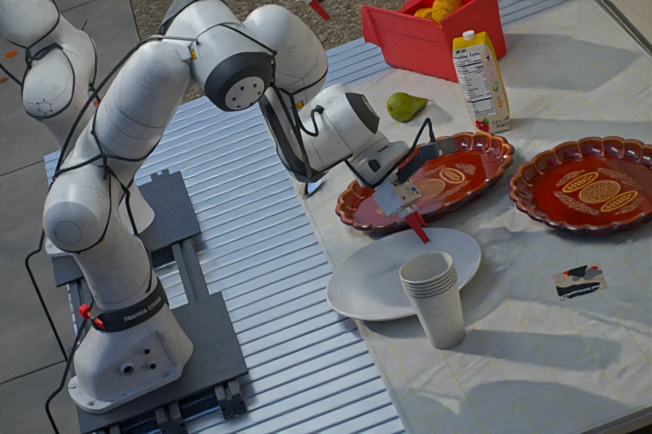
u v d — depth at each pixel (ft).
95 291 10.345
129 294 10.308
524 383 9.692
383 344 10.409
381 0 22.039
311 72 10.117
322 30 21.799
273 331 10.888
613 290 10.184
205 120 13.696
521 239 10.928
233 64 9.602
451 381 9.905
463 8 12.700
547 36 13.174
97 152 10.104
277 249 11.708
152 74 9.628
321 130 10.784
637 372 9.482
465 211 11.405
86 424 10.328
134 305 10.334
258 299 11.257
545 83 12.558
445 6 13.192
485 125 12.115
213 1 9.875
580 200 11.033
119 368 10.399
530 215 10.908
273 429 10.023
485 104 12.036
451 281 10.002
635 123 11.713
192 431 10.242
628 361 9.585
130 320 10.350
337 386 10.192
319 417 9.990
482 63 11.896
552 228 10.930
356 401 10.040
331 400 10.094
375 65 13.630
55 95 11.409
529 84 12.616
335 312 10.857
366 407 9.939
